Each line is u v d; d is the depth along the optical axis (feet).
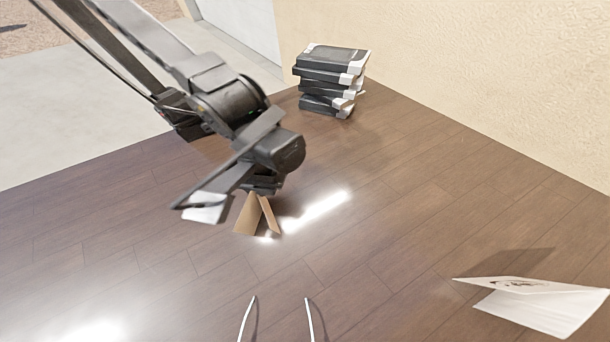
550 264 1.272
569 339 1.065
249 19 6.509
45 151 5.083
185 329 1.171
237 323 1.176
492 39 2.020
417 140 1.937
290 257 1.374
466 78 2.414
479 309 1.157
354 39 3.303
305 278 1.295
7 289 1.345
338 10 3.189
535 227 1.409
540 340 1.068
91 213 1.650
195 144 2.057
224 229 1.513
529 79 1.997
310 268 1.328
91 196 1.748
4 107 6.352
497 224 1.434
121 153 2.034
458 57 2.341
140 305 1.253
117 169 1.913
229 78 0.740
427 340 1.091
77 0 1.087
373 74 3.457
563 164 2.217
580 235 1.363
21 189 1.830
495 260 1.301
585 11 1.523
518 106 2.199
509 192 1.573
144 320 1.207
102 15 0.737
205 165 1.887
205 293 1.273
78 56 8.300
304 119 2.198
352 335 1.118
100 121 5.688
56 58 8.294
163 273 1.355
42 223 1.619
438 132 1.985
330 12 3.331
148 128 5.406
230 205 0.782
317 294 1.240
